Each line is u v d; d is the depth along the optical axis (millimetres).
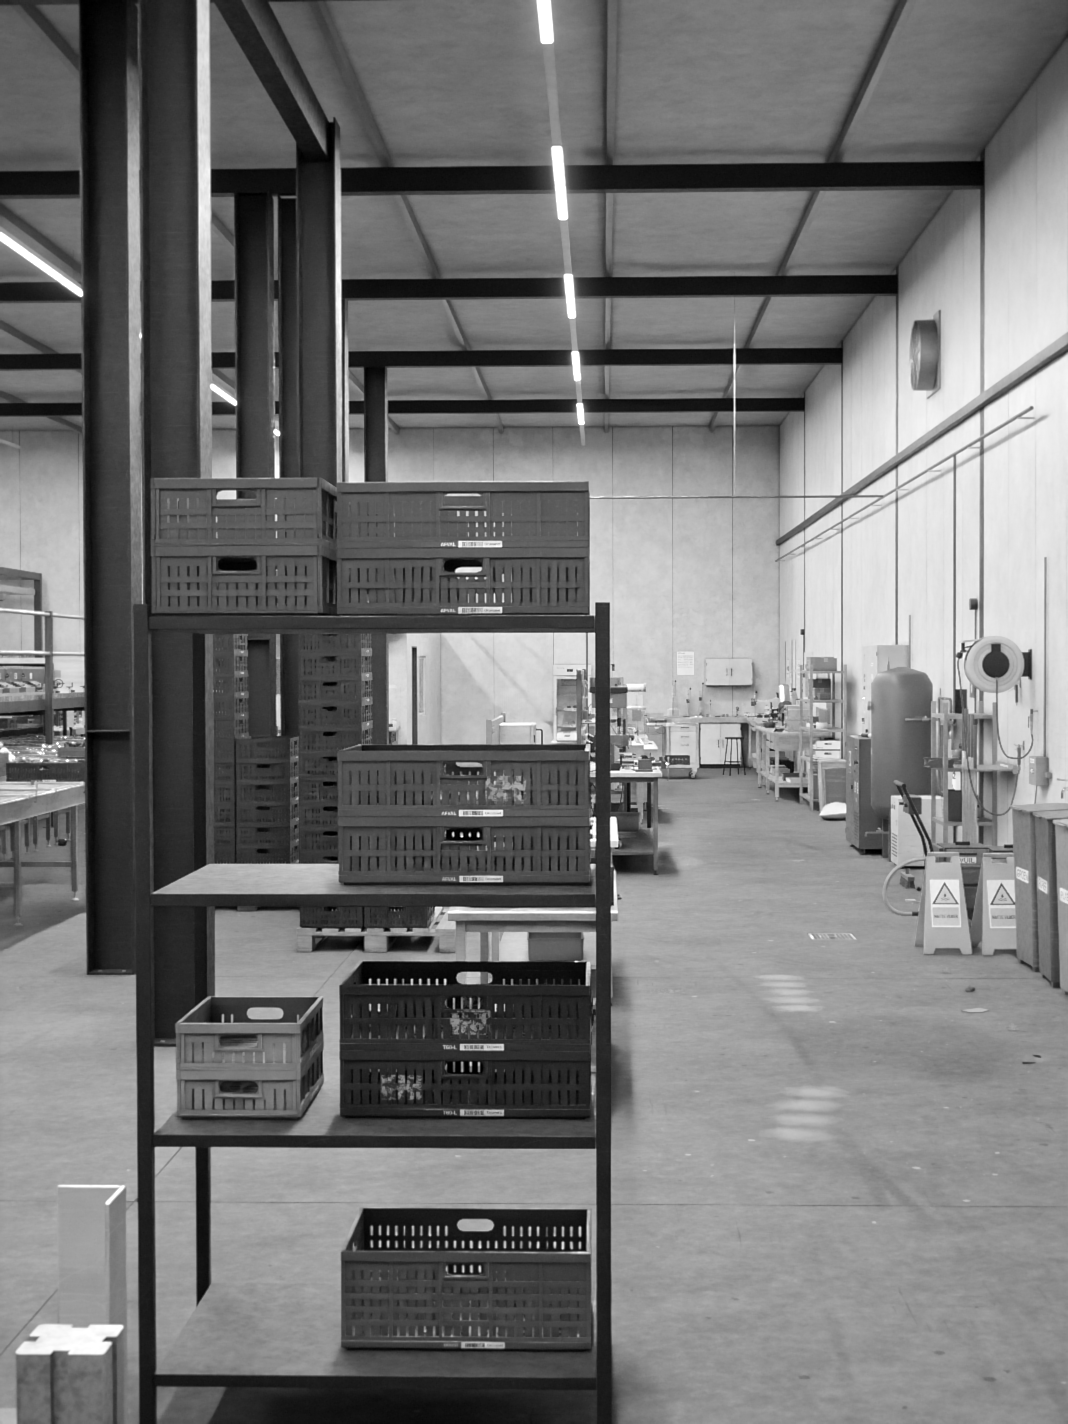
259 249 16723
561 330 25360
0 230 17810
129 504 11746
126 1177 7137
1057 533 13834
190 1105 4839
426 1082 4840
